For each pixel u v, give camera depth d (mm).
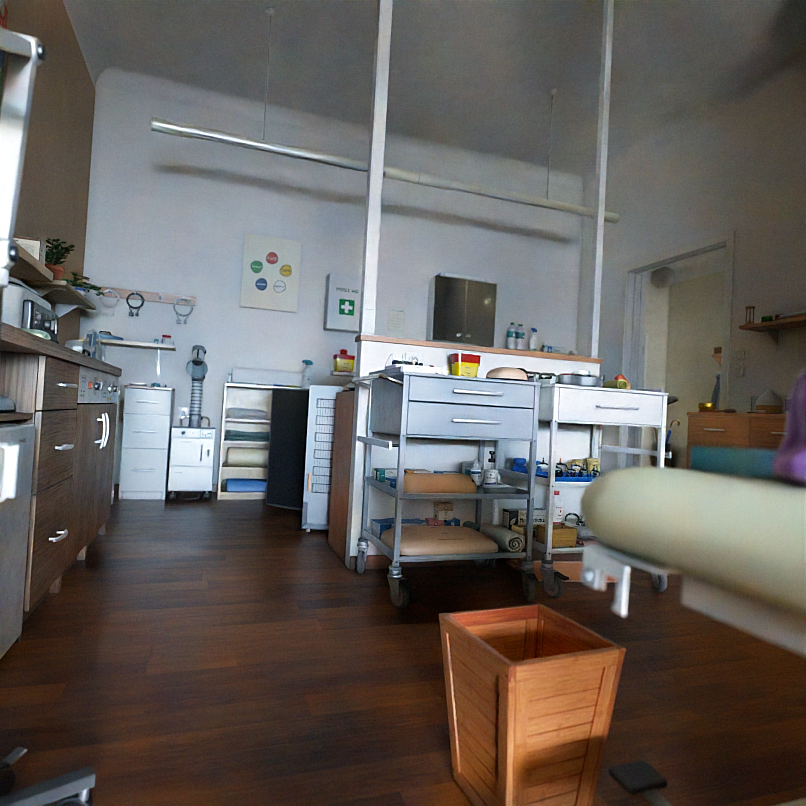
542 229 5425
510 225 5307
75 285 3456
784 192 3582
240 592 2078
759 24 3307
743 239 3842
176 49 3840
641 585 2456
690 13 3250
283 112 4551
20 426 1436
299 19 3478
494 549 2175
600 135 2953
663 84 3935
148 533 2920
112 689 1337
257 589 2123
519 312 5338
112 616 1784
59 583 1978
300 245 4617
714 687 1518
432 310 4897
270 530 3147
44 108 3008
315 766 1090
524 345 5356
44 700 1272
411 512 2560
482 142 4903
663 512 491
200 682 1393
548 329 5446
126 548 2603
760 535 405
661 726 1305
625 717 1336
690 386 8017
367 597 2100
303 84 4173
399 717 1282
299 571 2387
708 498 467
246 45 3757
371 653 1614
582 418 2280
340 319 4602
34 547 1592
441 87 4116
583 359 2861
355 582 2276
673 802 1042
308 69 3985
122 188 4201
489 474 2401
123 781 1017
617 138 4709
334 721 1251
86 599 1921
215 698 1321
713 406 3606
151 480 3904
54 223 3319
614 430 4947
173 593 2028
